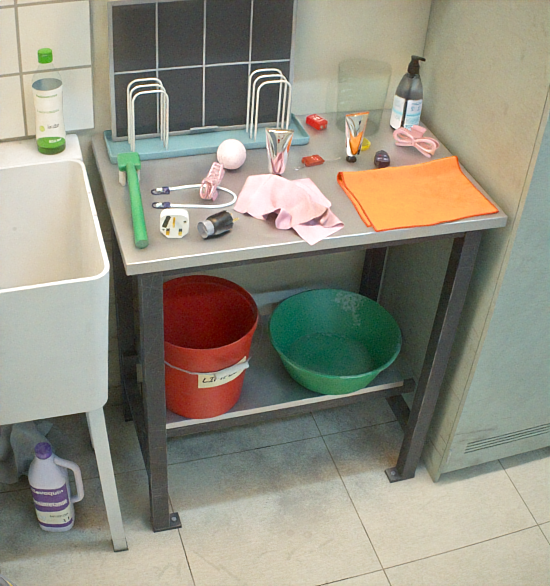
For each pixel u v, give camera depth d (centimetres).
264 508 209.2
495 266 174.5
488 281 178.2
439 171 174.4
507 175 164.5
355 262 226.5
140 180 165.0
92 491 209.3
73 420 227.3
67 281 137.7
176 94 173.8
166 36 165.5
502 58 158.6
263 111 182.3
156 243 149.1
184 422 193.5
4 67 161.9
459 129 180.0
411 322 219.2
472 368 190.6
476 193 169.2
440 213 162.1
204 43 168.8
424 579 195.0
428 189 169.1
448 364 201.9
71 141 173.8
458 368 197.1
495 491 217.1
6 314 138.0
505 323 182.0
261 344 214.9
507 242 168.5
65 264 182.1
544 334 189.1
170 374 184.5
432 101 189.7
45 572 189.3
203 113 178.1
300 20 176.2
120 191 161.5
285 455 223.2
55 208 173.3
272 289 223.8
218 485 213.9
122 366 215.1
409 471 217.0
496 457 217.1
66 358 149.2
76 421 227.2
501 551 202.1
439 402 209.4
